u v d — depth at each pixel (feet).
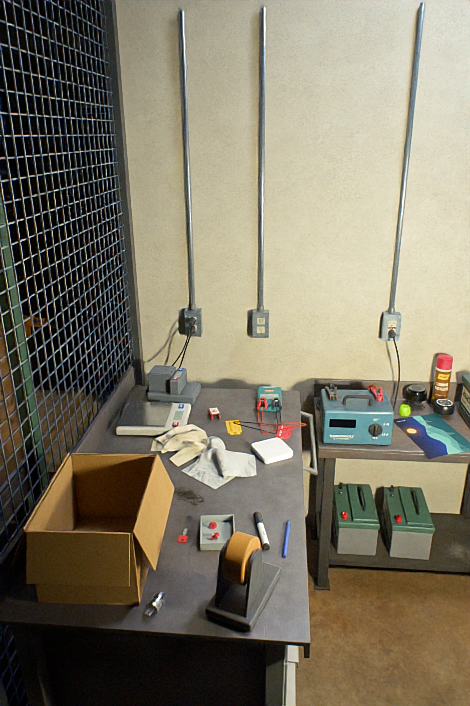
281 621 3.869
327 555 7.745
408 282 7.579
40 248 20.051
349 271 7.600
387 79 6.683
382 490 8.869
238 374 8.343
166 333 8.204
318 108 6.875
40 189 19.695
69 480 4.674
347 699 6.396
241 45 6.695
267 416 6.680
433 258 7.427
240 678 4.255
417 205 7.193
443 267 7.459
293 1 6.473
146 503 4.117
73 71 18.140
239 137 7.089
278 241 7.539
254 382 8.368
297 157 7.113
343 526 7.677
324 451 6.935
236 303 7.927
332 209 7.313
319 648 7.036
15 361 5.085
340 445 6.968
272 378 8.314
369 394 7.202
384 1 6.387
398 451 6.835
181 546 4.587
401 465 8.664
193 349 8.259
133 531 3.765
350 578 8.137
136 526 3.828
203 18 6.626
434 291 7.592
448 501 8.829
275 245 7.563
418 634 7.214
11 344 5.023
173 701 4.426
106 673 4.378
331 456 6.952
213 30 6.664
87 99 18.422
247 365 8.273
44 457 5.130
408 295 7.647
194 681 4.316
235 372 8.335
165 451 5.953
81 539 3.772
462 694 6.435
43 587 3.990
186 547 4.575
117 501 4.864
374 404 6.935
